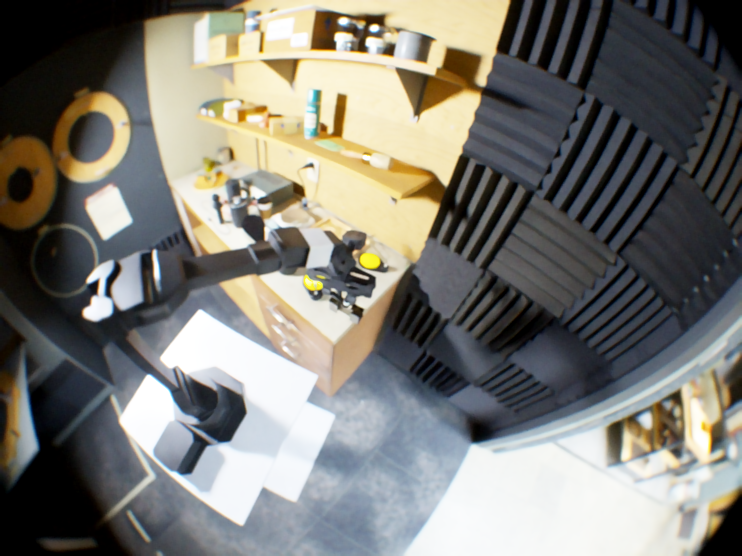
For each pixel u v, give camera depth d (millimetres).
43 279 525
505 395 979
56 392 484
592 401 570
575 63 275
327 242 375
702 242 223
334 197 1007
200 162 1203
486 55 396
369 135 738
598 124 322
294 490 909
